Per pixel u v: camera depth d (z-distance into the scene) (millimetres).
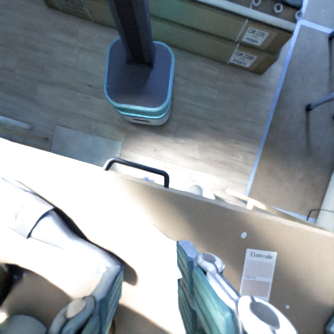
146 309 158
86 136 884
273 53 746
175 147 905
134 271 156
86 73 870
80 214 151
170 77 629
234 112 901
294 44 885
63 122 882
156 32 803
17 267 153
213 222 155
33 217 133
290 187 933
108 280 62
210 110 897
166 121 895
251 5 629
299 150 921
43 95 871
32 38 852
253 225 156
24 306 155
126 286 157
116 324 159
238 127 906
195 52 862
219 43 761
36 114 876
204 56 872
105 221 152
